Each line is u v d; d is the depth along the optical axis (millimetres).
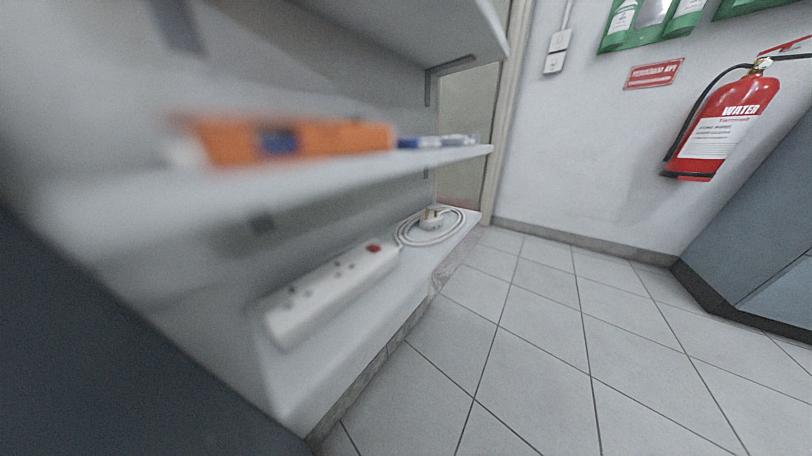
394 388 517
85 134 107
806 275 473
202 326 182
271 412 281
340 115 245
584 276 906
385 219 388
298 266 256
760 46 566
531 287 861
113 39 106
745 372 486
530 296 811
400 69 306
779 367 489
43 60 91
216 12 135
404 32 230
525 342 622
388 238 358
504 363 565
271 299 181
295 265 252
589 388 487
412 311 658
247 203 76
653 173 836
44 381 72
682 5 604
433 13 196
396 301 215
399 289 232
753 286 557
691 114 656
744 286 579
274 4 160
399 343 634
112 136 115
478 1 180
